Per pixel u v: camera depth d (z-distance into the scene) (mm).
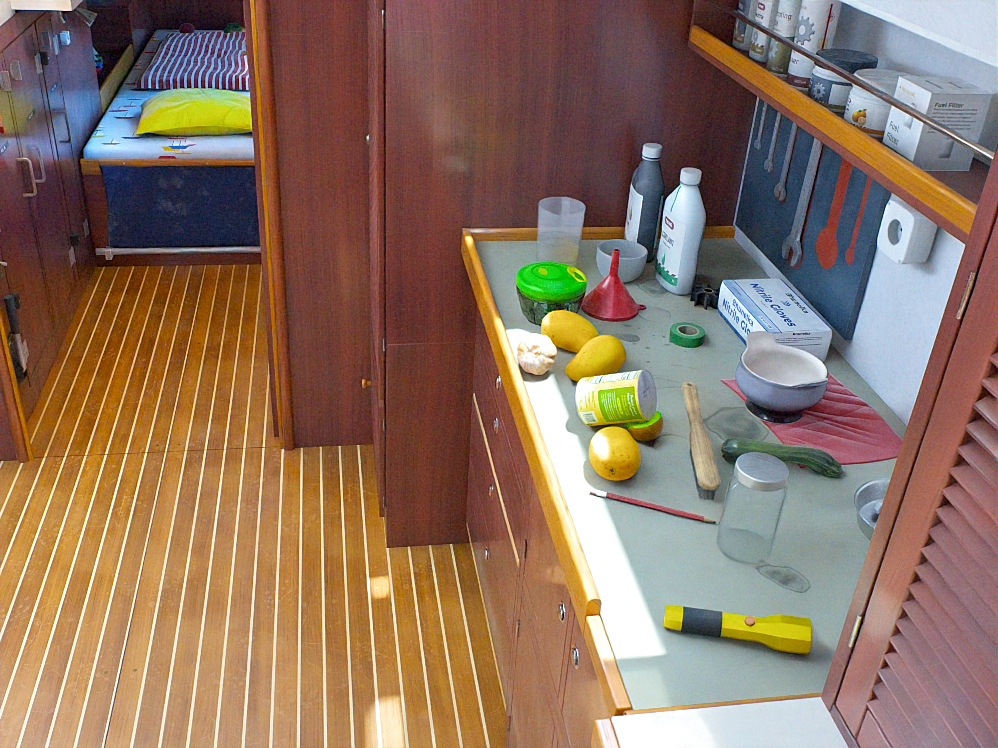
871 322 1680
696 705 1038
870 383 1689
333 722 2072
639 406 1447
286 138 2445
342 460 2871
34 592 2348
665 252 1951
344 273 2653
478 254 2017
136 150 3704
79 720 2041
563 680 1479
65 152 3481
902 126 1340
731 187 2185
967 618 797
